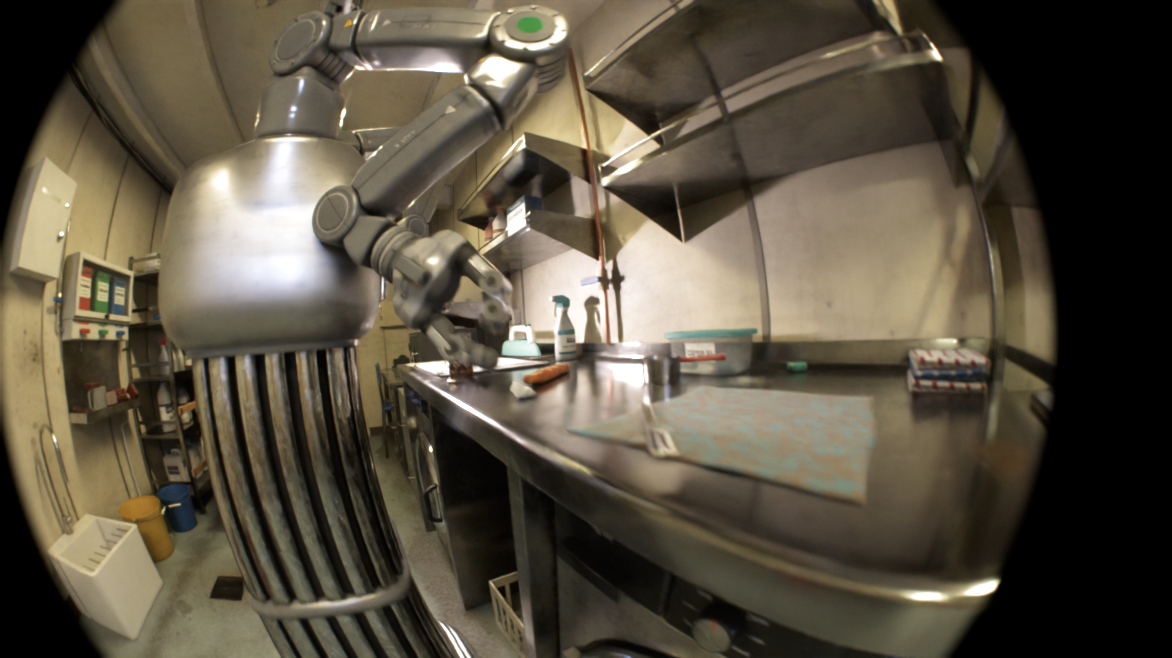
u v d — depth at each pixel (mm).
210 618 493
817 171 460
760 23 336
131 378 984
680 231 826
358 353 3216
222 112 910
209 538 990
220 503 278
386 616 381
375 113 1560
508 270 1657
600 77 630
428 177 329
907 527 65
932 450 104
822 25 251
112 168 558
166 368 1207
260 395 327
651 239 934
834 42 277
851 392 312
